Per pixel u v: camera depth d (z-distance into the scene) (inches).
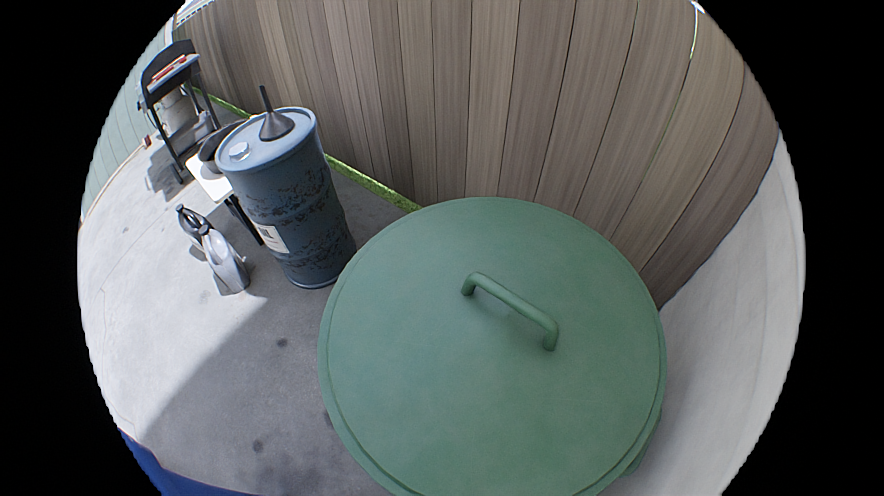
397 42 37.00
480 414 14.50
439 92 39.23
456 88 37.09
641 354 16.28
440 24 31.38
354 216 61.84
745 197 21.02
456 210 23.08
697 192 25.21
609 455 13.29
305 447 37.50
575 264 19.64
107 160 78.93
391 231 22.19
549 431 13.96
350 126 58.09
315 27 43.53
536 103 31.73
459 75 35.36
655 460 16.75
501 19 26.80
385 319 17.78
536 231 21.45
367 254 21.06
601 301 18.03
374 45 39.67
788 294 9.91
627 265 20.59
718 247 26.27
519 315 16.74
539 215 22.72
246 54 64.62
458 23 30.00
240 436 37.46
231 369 43.57
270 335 47.29
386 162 58.71
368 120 53.21
